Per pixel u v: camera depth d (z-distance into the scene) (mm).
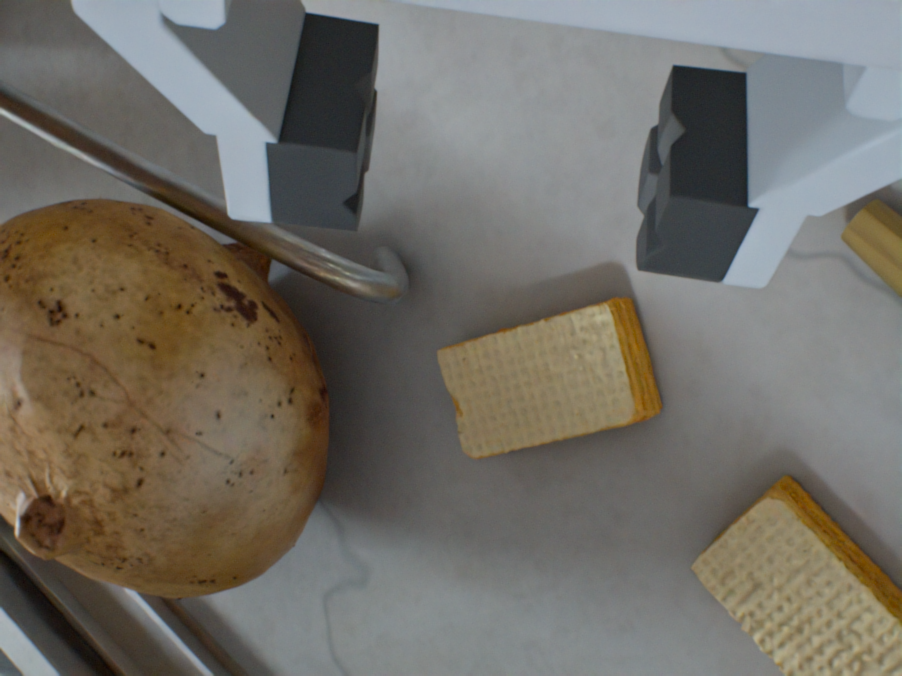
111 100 376
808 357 276
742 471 288
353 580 352
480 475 325
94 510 284
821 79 124
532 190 306
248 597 374
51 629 406
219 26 110
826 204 124
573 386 291
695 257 136
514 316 314
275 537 305
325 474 322
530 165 306
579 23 95
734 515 290
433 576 337
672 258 136
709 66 279
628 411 285
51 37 385
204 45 116
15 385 276
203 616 385
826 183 121
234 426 280
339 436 348
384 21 322
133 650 400
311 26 134
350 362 342
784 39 94
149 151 370
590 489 309
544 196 305
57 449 278
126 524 284
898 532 271
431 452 332
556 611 319
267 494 292
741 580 275
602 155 295
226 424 279
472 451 307
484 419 305
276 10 128
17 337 276
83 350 272
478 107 311
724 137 131
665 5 91
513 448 301
